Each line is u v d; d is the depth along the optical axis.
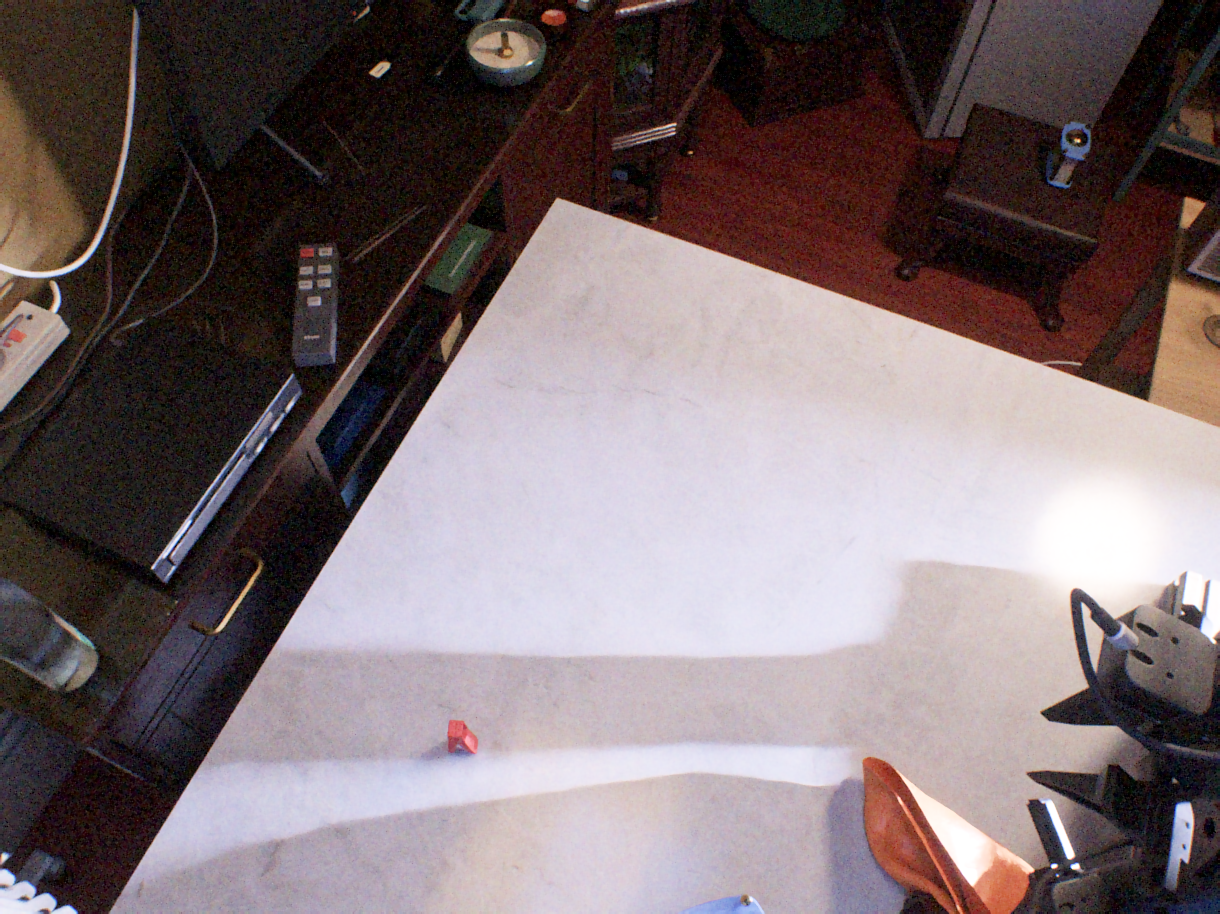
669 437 1.092
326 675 0.948
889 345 1.164
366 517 1.034
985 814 0.899
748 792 0.904
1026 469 1.084
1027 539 1.041
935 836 0.887
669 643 0.974
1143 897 0.657
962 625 0.991
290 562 1.251
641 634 0.978
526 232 1.600
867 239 2.315
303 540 1.251
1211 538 1.047
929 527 1.045
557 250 1.224
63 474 1.016
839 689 0.955
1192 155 2.217
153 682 1.036
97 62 1.196
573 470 1.068
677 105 2.015
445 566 1.008
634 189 2.231
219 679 1.185
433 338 1.414
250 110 1.216
